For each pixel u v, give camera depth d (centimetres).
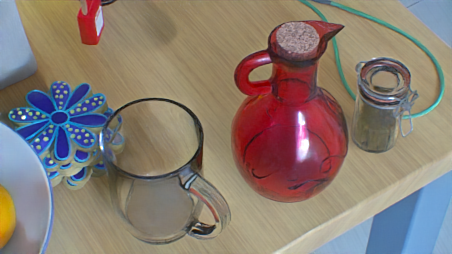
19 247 80.8
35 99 90.2
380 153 92.5
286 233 86.3
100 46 102.3
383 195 90.0
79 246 85.3
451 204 196.5
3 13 89.9
